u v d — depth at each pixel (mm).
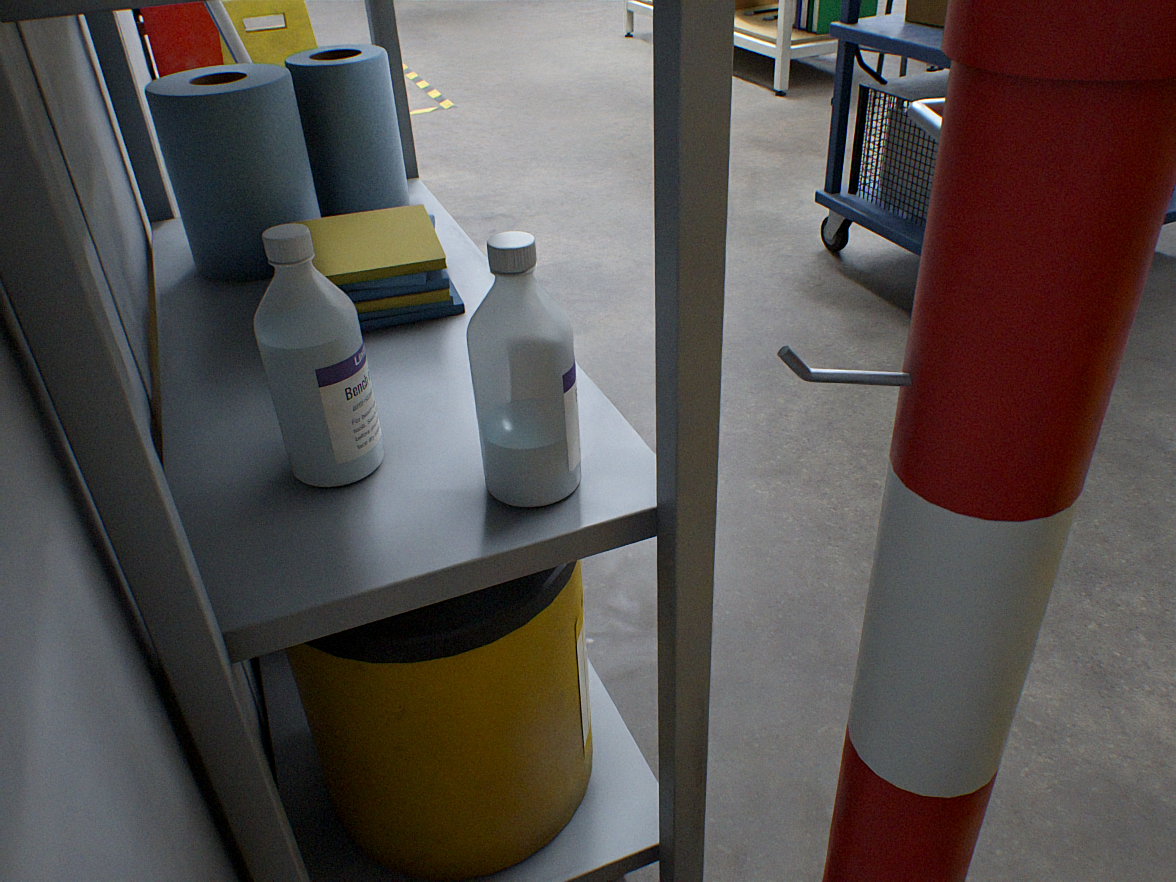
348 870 887
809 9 3654
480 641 719
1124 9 208
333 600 609
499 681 753
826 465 1596
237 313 984
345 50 1106
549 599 754
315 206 1081
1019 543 294
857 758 384
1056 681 1185
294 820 935
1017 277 250
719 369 590
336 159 1090
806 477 1570
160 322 975
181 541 517
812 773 1091
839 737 1131
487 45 4760
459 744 772
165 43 2578
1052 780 1067
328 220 1015
